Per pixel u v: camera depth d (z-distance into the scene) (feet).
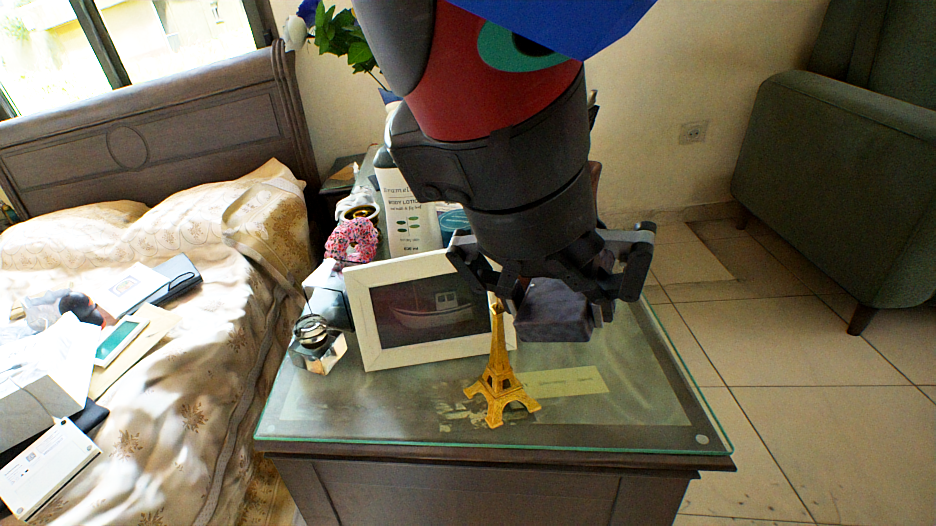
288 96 5.922
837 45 4.485
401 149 0.829
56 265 6.387
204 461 3.666
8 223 8.613
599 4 0.480
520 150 0.701
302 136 6.169
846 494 3.274
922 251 3.513
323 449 1.733
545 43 0.529
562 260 0.973
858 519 3.138
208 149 6.662
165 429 3.403
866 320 4.146
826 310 4.595
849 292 4.096
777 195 4.885
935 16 3.951
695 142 5.746
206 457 3.699
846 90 4.203
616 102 5.679
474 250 1.133
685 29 5.095
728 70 5.241
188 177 6.998
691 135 5.702
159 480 3.213
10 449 3.417
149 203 7.439
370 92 6.230
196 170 6.899
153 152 6.905
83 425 3.295
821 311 4.600
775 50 5.042
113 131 6.870
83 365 3.893
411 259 1.712
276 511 4.304
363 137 6.639
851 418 3.689
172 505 3.237
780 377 4.132
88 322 4.642
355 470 1.860
